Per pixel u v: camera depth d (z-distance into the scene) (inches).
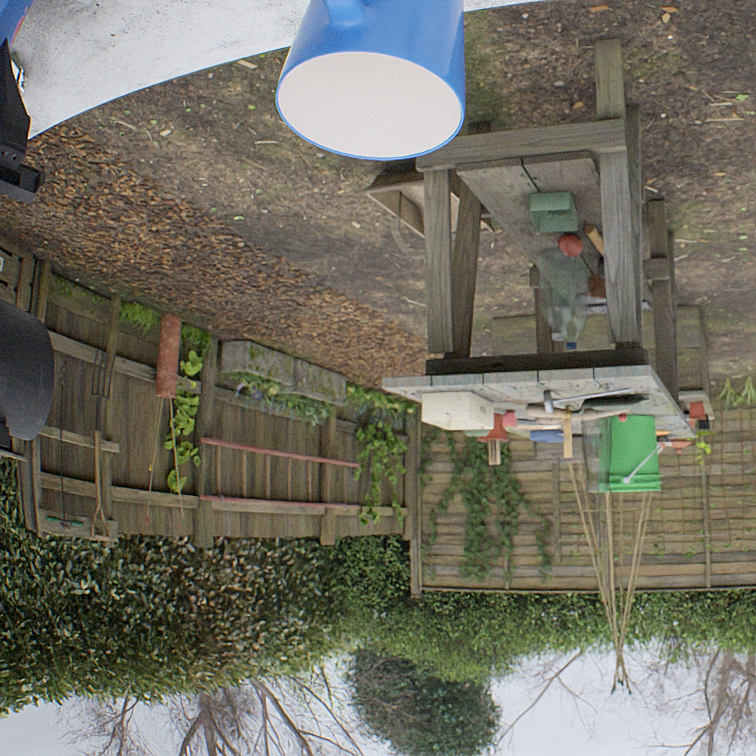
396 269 131.36
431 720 615.11
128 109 71.10
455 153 67.89
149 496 140.86
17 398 9.80
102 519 122.64
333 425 234.00
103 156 80.17
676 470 285.95
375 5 12.39
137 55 17.32
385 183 89.27
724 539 277.97
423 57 12.51
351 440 252.20
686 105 81.18
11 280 101.68
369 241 117.45
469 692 663.91
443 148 68.18
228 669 226.03
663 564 278.52
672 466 286.70
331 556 309.84
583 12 64.70
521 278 139.71
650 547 280.41
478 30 66.56
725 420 288.27
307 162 88.99
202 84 69.28
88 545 165.64
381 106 15.35
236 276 130.96
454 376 61.73
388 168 92.41
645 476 81.14
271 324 166.41
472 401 64.24
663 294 105.30
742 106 81.73
